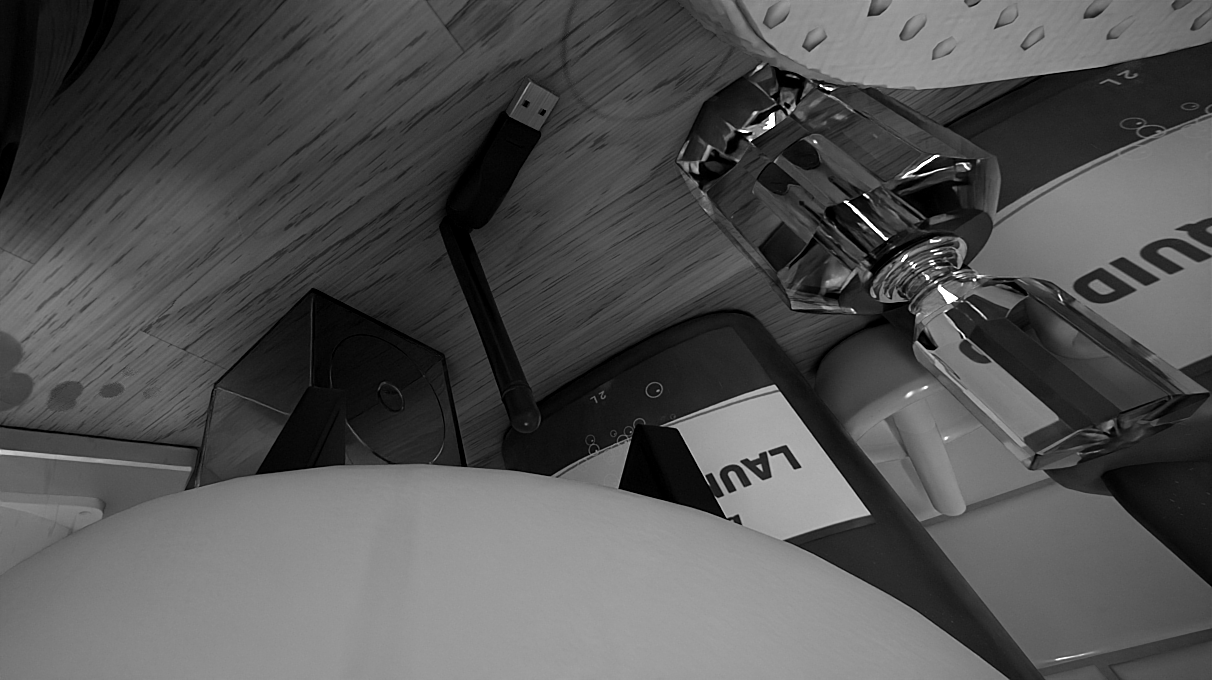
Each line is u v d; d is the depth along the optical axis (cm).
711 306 26.0
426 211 19.0
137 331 20.9
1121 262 15.1
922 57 6.7
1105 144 16.7
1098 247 15.5
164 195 16.9
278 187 17.4
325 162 17.0
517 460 29.1
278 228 18.5
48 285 18.6
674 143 18.7
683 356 24.9
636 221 21.1
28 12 6.9
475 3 14.4
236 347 22.4
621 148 18.5
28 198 16.2
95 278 18.7
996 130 18.7
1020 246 16.8
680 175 19.8
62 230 17.2
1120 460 15.0
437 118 16.6
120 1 13.0
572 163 18.6
